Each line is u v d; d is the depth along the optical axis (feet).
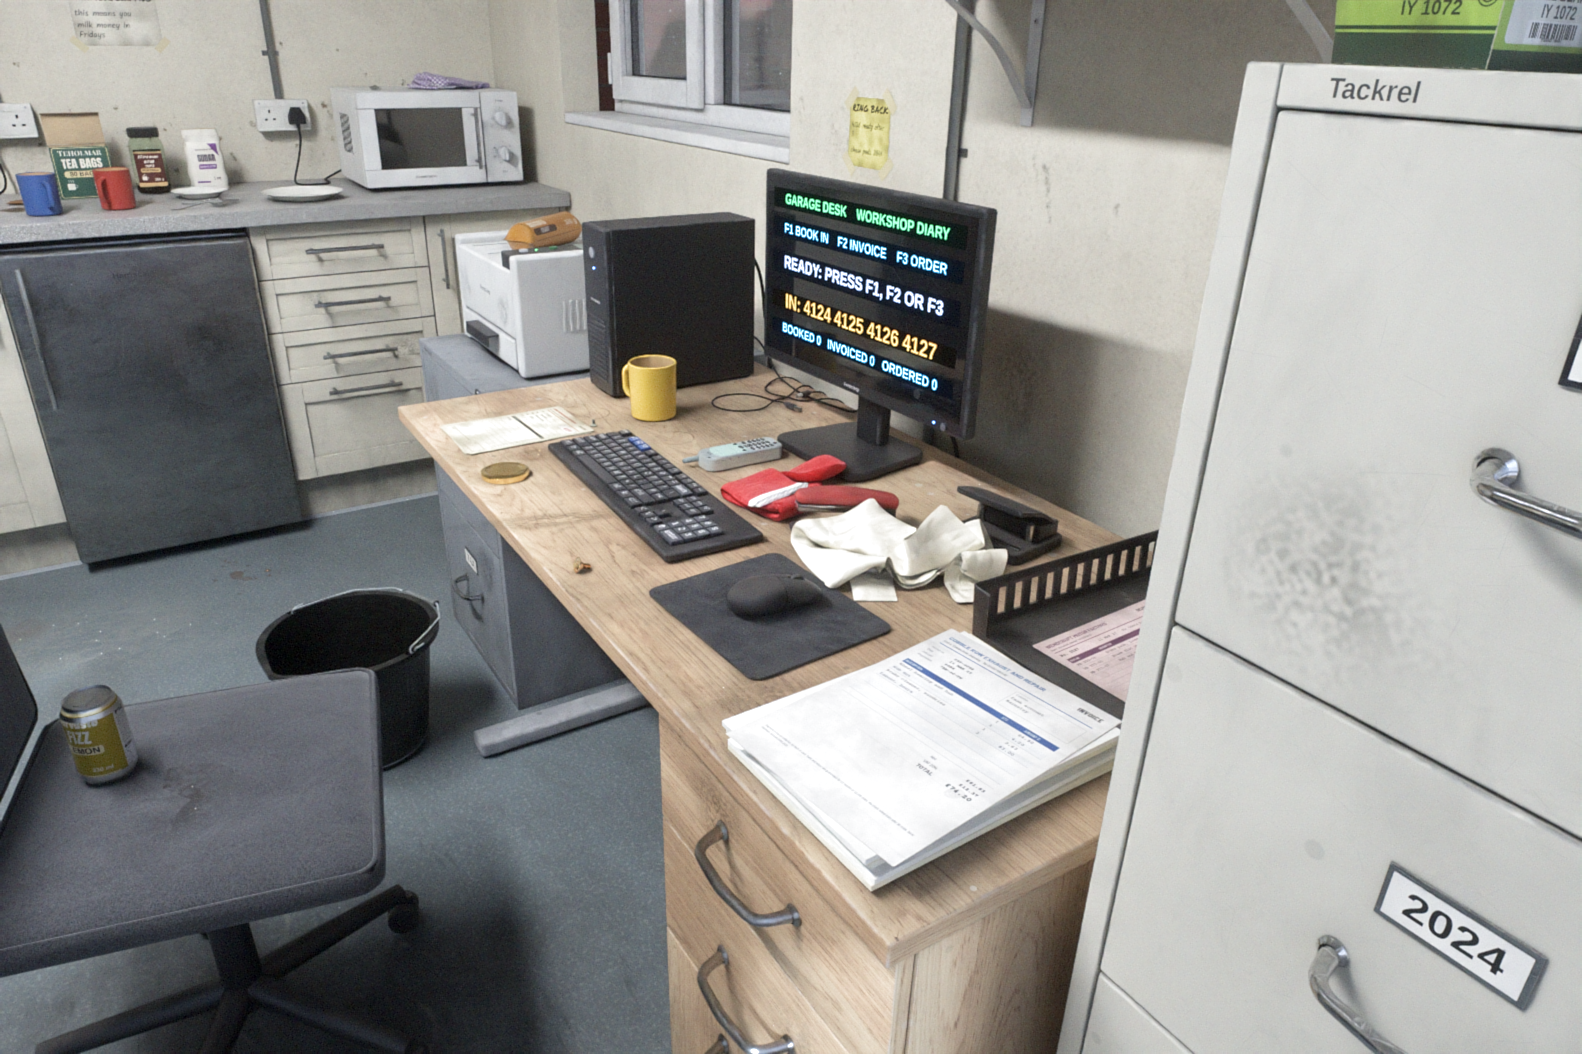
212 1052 4.417
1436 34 1.631
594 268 5.921
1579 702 1.594
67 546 9.059
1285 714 2.048
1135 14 4.400
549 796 6.511
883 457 5.230
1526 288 1.538
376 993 5.132
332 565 9.261
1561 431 1.538
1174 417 4.674
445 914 5.611
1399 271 1.688
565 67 9.611
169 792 4.203
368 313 9.523
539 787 6.587
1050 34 4.800
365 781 4.316
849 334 5.163
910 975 2.629
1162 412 4.724
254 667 7.745
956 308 4.497
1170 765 2.330
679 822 3.662
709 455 5.134
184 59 9.601
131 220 8.157
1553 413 1.542
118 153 9.591
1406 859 1.893
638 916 5.635
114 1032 4.557
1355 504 1.836
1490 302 1.583
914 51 5.589
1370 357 1.758
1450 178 1.593
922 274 4.626
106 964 5.239
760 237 7.298
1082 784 3.016
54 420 8.367
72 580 8.892
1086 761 3.026
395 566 9.273
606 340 5.995
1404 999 1.955
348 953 5.352
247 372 9.027
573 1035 4.946
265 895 3.755
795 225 5.327
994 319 5.511
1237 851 2.220
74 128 9.023
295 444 9.596
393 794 6.489
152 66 9.489
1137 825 2.456
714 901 3.538
